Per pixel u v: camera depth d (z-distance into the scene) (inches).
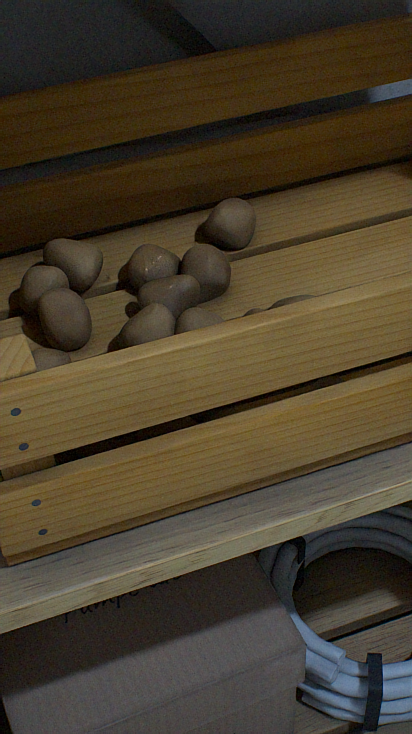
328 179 29.02
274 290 24.53
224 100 24.98
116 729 28.89
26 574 19.46
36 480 18.02
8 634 30.83
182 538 19.94
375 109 26.76
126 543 19.90
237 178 26.62
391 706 34.54
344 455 20.88
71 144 24.29
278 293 24.45
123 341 22.42
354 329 18.19
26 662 30.13
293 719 33.42
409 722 35.49
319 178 28.88
